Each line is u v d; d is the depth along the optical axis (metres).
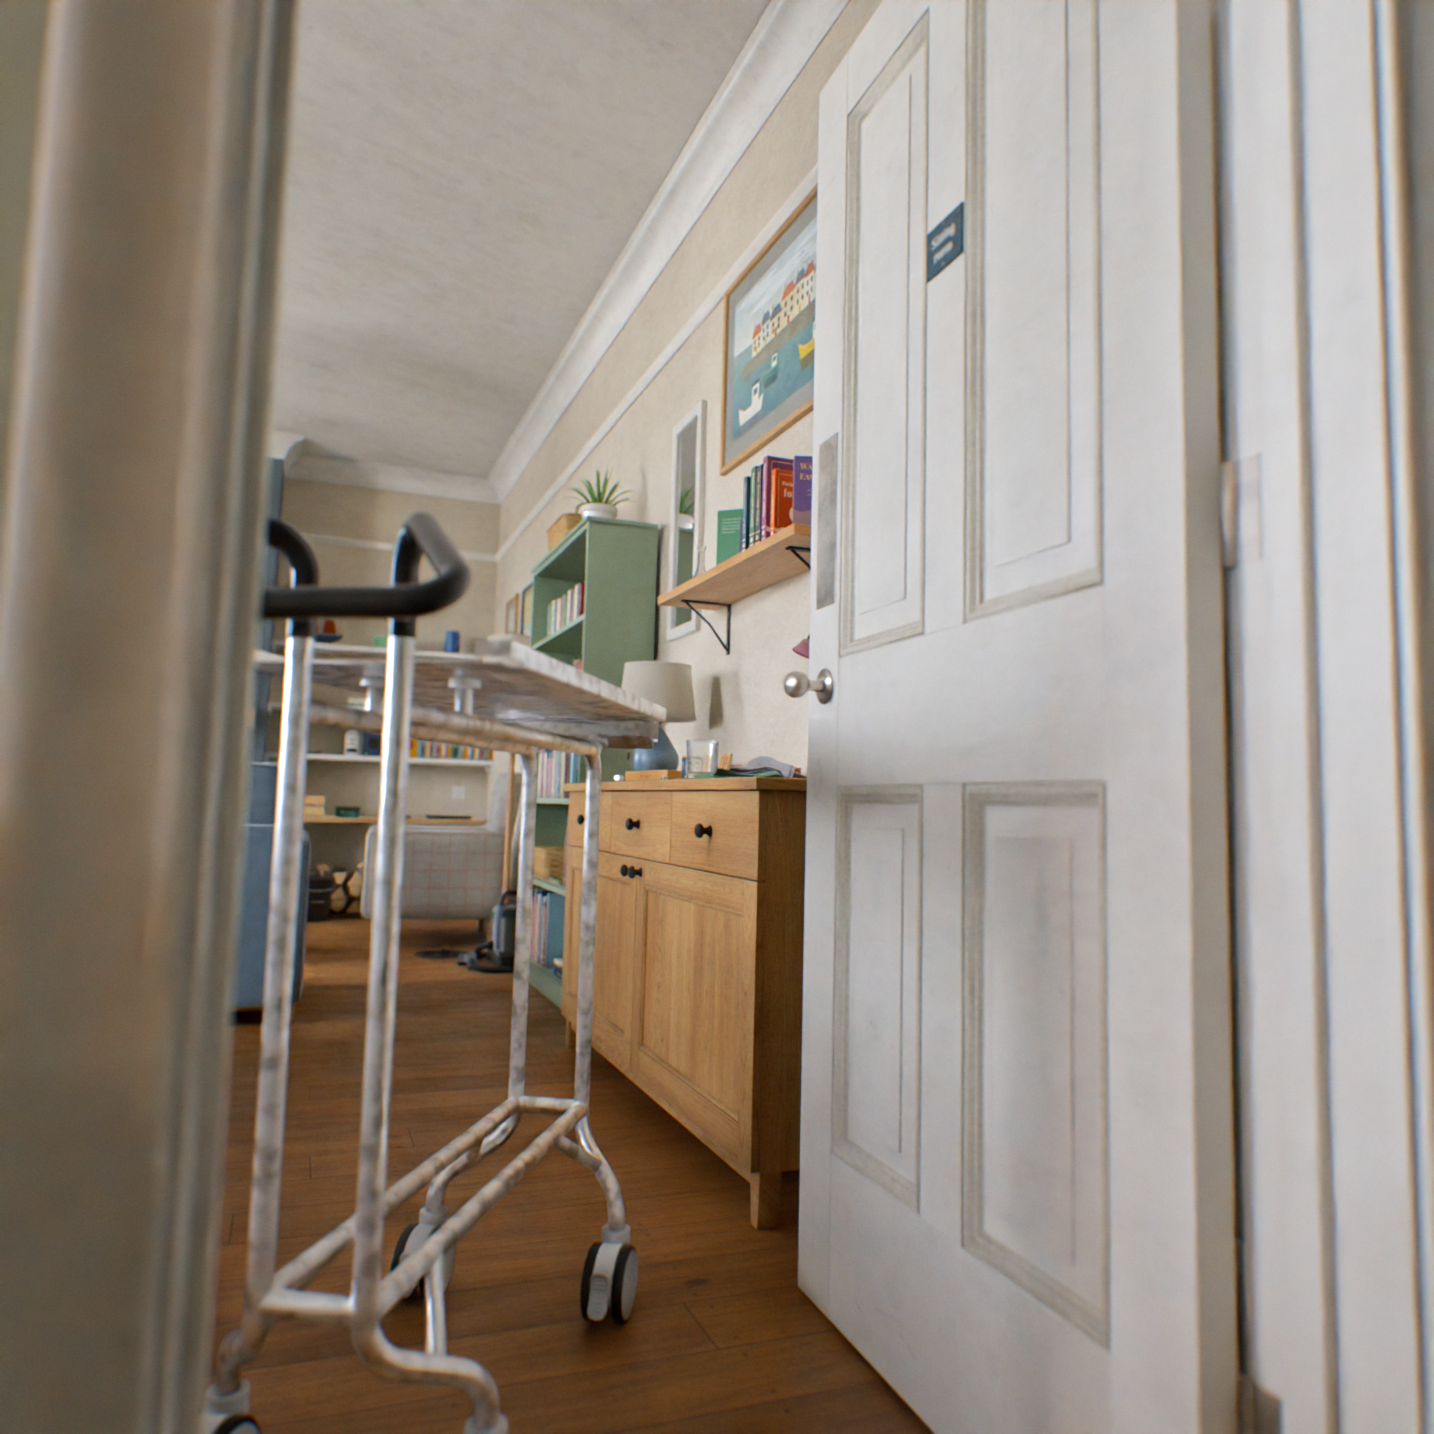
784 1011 1.965
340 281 4.668
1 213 0.512
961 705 1.321
